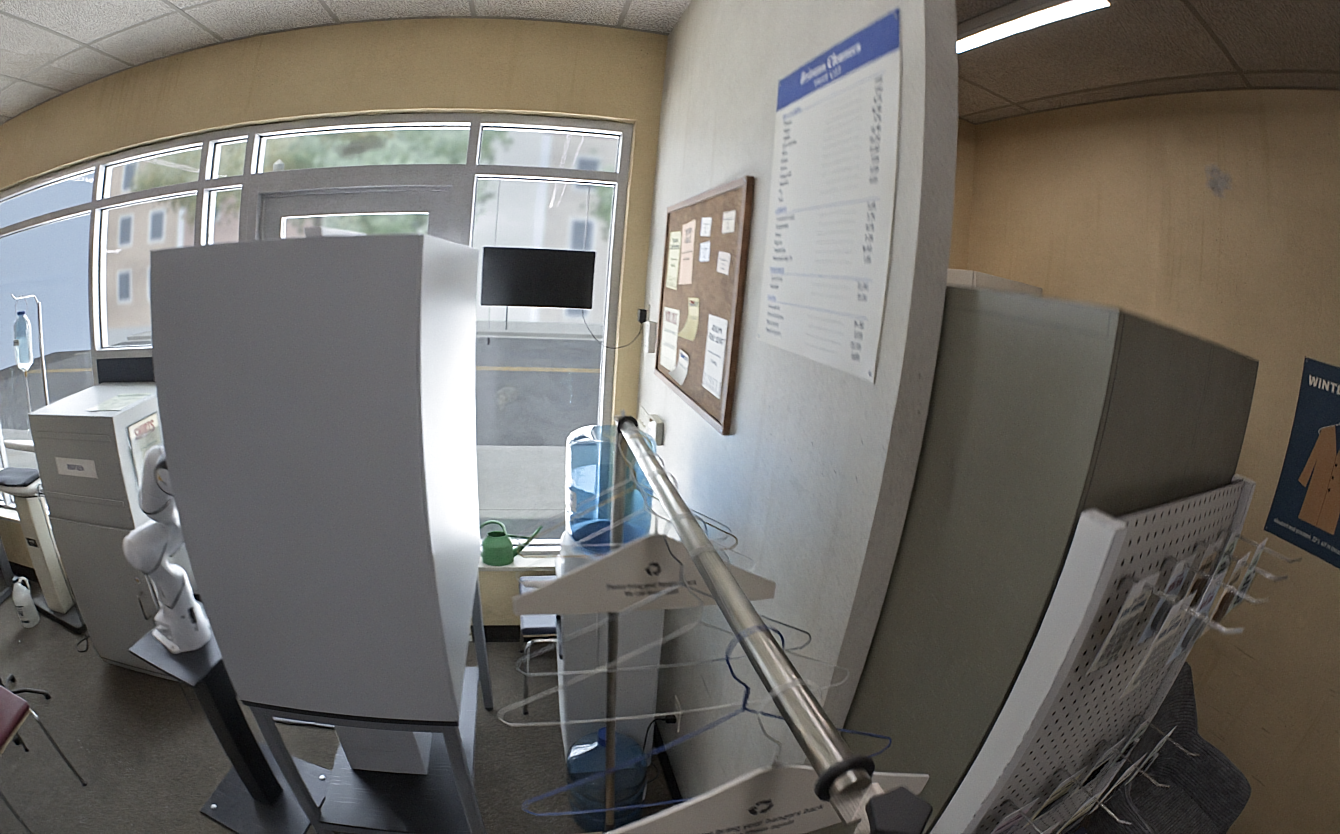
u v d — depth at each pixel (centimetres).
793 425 97.0
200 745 132.1
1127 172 158.6
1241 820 76.6
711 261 138.6
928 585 69.1
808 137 88.8
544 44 185.9
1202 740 98.3
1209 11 69.8
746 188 113.5
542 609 76.1
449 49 176.2
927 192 61.8
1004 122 223.0
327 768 149.3
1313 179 75.7
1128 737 73.3
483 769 170.7
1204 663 119.9
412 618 99.1
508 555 236.8
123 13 82.3
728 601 46.3
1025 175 215.8
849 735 83.6
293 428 83.9
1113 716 63.6
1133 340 42.8
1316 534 83.5
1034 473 52.5
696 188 156.1
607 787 132.0
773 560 103.3
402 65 172.8
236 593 87.3
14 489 121.4
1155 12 86.5
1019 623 52.3
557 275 221.0
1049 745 56.3
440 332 105.8
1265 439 108.2
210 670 99.0
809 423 91.3
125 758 104.0
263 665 92.6
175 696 148.7
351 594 94.4
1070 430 47.7
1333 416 80.0
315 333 81.1
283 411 82.6
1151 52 108.2
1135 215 158.8
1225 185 114.3
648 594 79.9
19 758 60.6
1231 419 57.2
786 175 98.0
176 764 117.2
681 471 167.8
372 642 98.1
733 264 123.3
